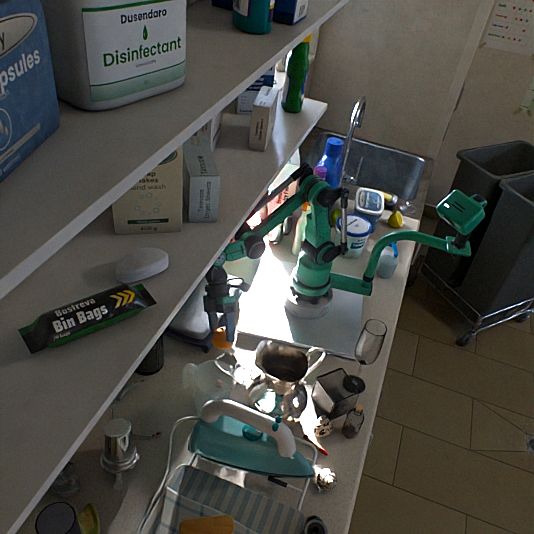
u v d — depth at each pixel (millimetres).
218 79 789
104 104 648
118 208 908
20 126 525
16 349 725
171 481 977
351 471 1131
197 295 1402
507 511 2068
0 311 774
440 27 2041
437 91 2186
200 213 993
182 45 708
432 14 2023
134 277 844
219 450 997
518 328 2905
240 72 823
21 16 493
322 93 2355
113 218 920
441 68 2128
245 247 1162
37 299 802
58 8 576
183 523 889
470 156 2567
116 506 1008
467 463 2209
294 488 1009
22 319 768
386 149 2379
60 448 625
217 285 1129
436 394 2470
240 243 1160
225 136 1299
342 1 1295
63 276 847
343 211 1235
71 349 738
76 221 487
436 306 2954
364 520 1963
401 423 2319
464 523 2006
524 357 2737
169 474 1071
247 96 1376
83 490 1023
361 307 1514
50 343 707
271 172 1193
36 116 553
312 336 1401
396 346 2674
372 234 1832
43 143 579
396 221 1850
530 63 2904
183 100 715
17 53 497
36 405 664
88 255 894
